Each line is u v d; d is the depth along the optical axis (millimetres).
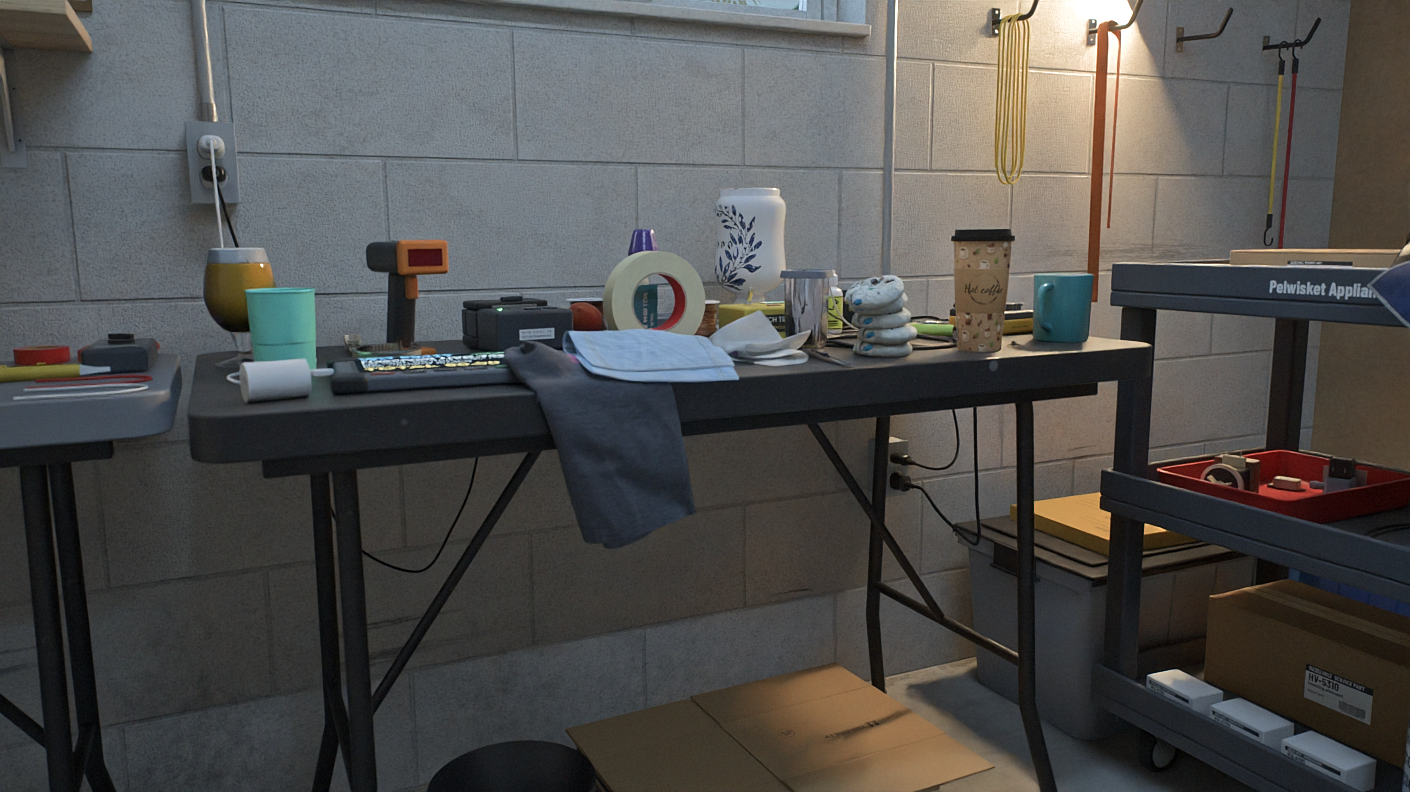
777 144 1809
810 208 1856
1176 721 1569
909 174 1939
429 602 1650
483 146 1589
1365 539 1288
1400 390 2362
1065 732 1849
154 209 1411
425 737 1678
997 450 2126
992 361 1291
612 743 1550
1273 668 1636
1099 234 2073
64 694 1137
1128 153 2170
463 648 1685
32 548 1110
